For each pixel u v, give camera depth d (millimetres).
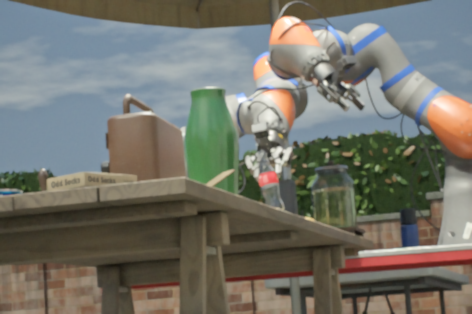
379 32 4213
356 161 11793
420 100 4177
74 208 2241
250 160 3765
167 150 2477
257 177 3697
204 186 2244
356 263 4013
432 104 4157
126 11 6260
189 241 2413
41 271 11938
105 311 3625
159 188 2152
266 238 2985
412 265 4336
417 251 4001
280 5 6485
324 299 3469
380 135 11829
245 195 12083
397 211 11653
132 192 2163
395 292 6720
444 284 6032
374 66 4240
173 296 11632
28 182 12706
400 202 11677
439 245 4155
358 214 11771
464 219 4096
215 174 2891
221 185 2892
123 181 2290
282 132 3822
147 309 11681
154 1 6372
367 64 4230
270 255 3577
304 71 3867
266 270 3576
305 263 3550
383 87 4231
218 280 2500
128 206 2249
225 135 2906
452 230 4110
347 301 11229
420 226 11142
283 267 3564
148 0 6342
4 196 2225
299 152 12035
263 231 2963
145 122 2404
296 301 5159
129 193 2164
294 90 4078
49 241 2520
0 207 2224
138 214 2243
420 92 4182
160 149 2425
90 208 2258
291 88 3979
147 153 2396
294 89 3984
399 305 11112
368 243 3782
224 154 2899
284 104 3886
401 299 11113
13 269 12011
